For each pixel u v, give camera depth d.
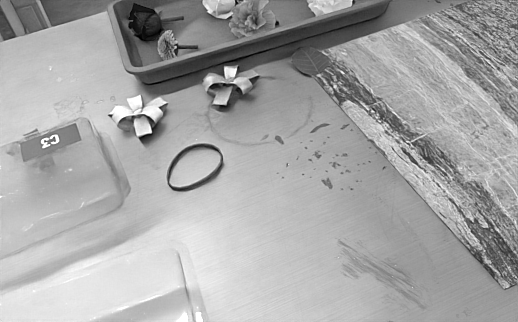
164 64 0.457
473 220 0.327
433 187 0.350
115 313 0.312
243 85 0.437
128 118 0.447
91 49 0.539
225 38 0.517
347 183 0.364
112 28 0.516
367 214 0.343
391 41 0.481
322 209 0.350
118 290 0.323
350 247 0.326
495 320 0.281
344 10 0.486
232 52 0.479
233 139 0.412
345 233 0.334
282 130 0.412
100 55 0.528
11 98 0.491
